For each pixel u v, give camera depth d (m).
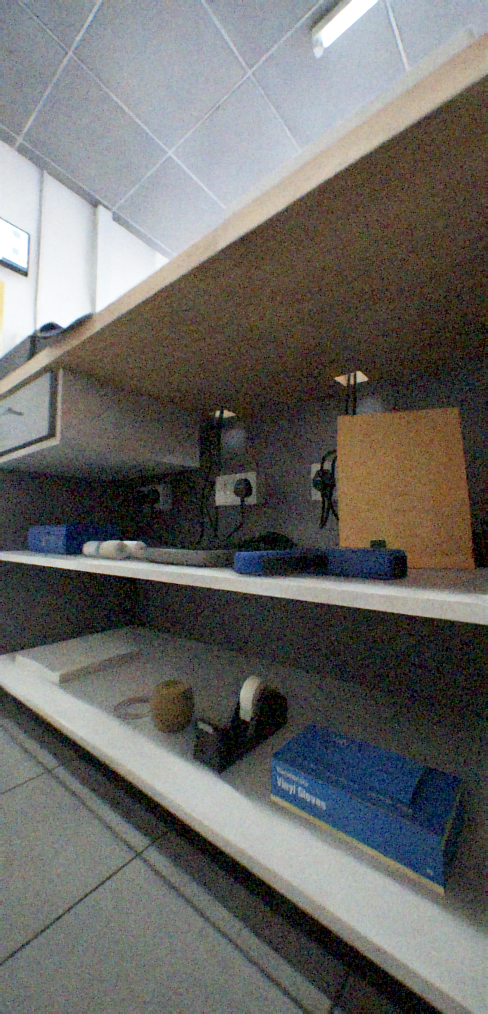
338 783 0.471
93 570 0.727
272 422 1.124
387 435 0.639
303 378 0.908
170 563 0.692
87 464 1.099
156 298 0.595
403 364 0.833
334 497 0.834
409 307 0.620
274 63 1.771
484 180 0.395
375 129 0.362
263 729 0.664
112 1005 0.373
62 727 0.734
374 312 0.634
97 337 0.714
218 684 0.913
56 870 0.521
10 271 2.116
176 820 0.585
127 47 1.712
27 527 1.212
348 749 0.527
